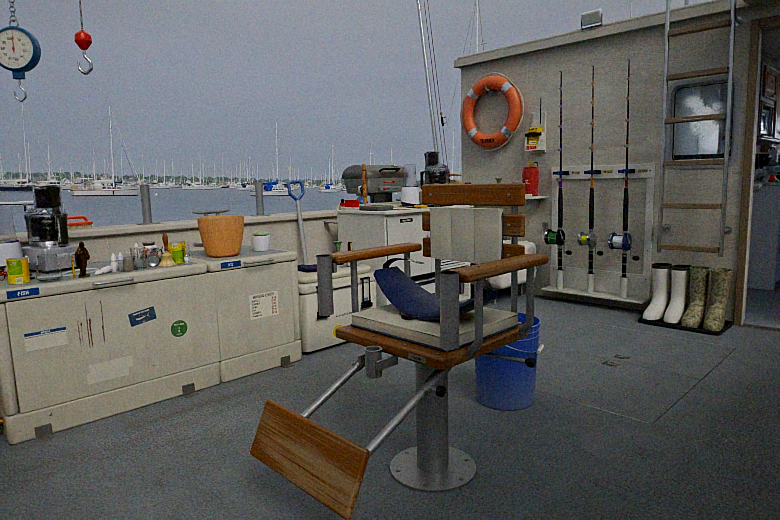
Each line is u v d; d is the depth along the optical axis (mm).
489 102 4647
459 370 2781
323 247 3909
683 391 2426
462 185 1865
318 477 1365
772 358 2815
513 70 4441
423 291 1881
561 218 4160
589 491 1676
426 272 3701
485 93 4666
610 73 3869
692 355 2903
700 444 1943
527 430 2098
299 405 2393
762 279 4470
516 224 1724
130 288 2327
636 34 3707
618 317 3728
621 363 2814
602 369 2736
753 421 2108
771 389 2413
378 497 1678
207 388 2618
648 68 3677
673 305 3519
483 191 1803
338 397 2472
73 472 1860
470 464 1842
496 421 2184
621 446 1950
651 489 1674
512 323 1731
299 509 1625
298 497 1688
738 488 1661
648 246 3802
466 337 1561
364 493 1701
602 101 3935
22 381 2067
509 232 1747
